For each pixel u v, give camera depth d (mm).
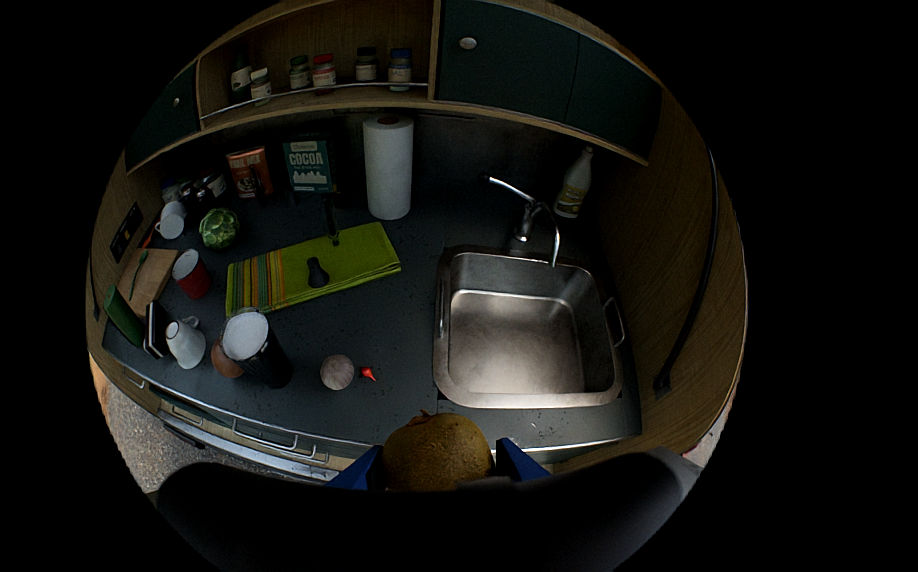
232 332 387
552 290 711
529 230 656
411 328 547
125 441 922
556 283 692
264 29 371
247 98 490
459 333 671
